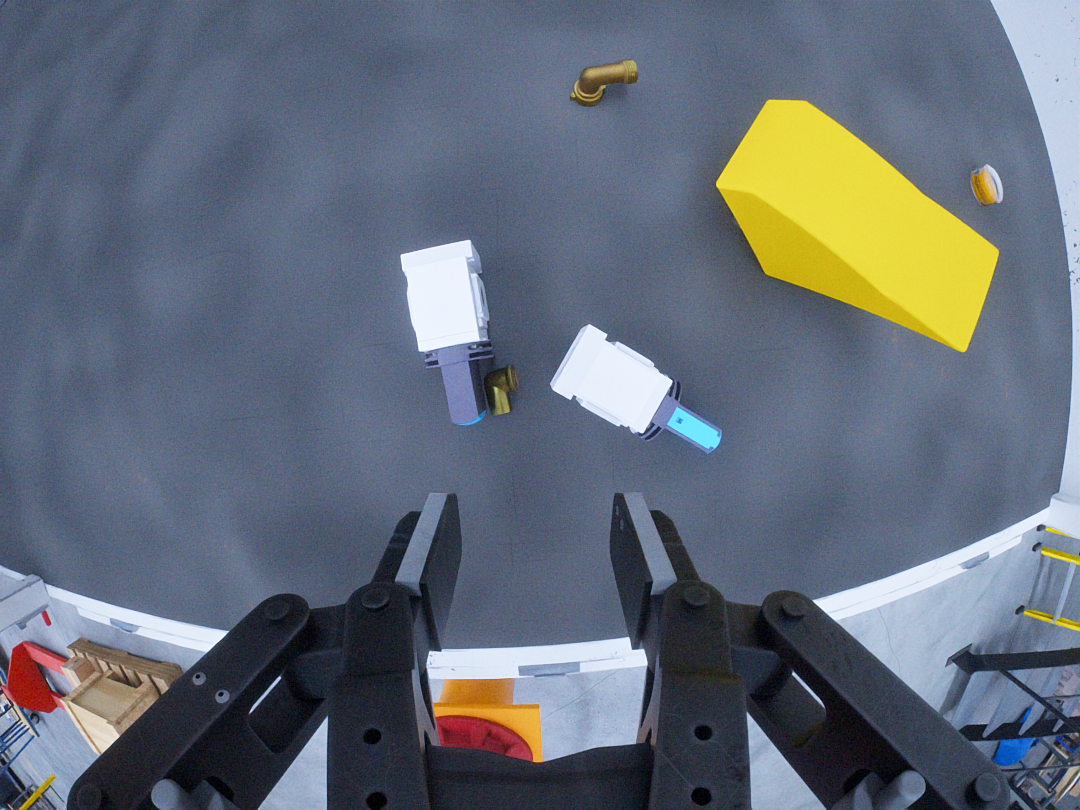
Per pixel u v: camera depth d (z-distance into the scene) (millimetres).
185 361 403
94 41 308
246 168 377
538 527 441
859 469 448
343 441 422
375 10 355
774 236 329
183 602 444
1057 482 480
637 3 366
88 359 394
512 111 383
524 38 371
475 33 367
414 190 392
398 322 409
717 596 72
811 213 284
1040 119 378
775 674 65
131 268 382
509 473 432
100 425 407
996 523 477
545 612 455
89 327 388
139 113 349
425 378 417
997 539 483
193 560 436
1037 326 435
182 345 400
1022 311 431
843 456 445
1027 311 431
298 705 63
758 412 433
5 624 309
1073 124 304
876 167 272
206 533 431
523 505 437
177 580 439
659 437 433
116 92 337
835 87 384
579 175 395
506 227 400
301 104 370
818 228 285
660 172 397
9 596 339
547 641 461
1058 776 1299
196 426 414
